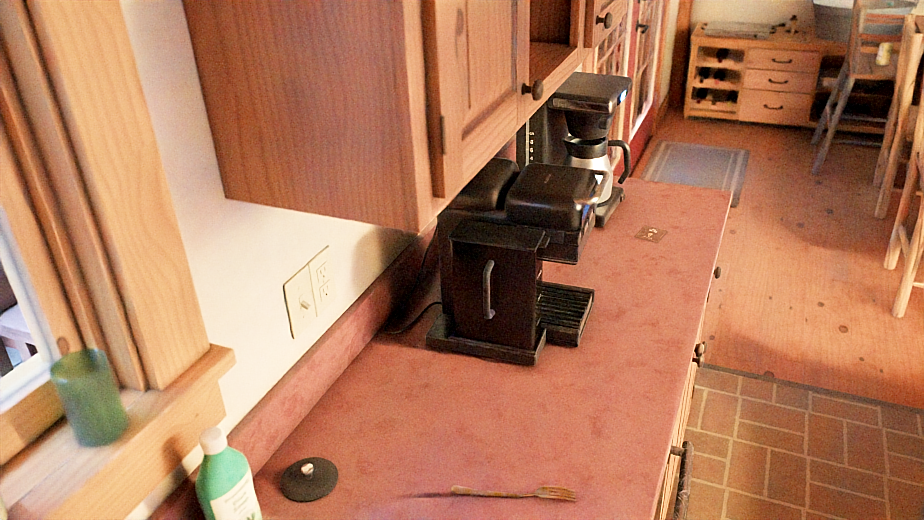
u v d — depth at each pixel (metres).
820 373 2.805
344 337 1.434
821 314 3.128
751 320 3.105
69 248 0.892
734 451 2.479
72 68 0.787
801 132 4.859
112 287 0.911
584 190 1.387
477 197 1.400
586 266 1.764
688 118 5.129
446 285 1.524
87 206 0.857
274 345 1.256
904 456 2.443
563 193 1.364
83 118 0.809
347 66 0.889
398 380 1.427
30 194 0.858
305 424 1.331
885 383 2.748
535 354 1.429
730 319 3.115
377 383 1.421
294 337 1.298
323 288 1.356
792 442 2.507
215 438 1.002
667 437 1.277
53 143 0.818
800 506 2.280
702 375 2.813
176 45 0.942
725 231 3.761
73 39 0.782
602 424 1.309
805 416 2.611
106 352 0.972
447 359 1.477
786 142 4.724
